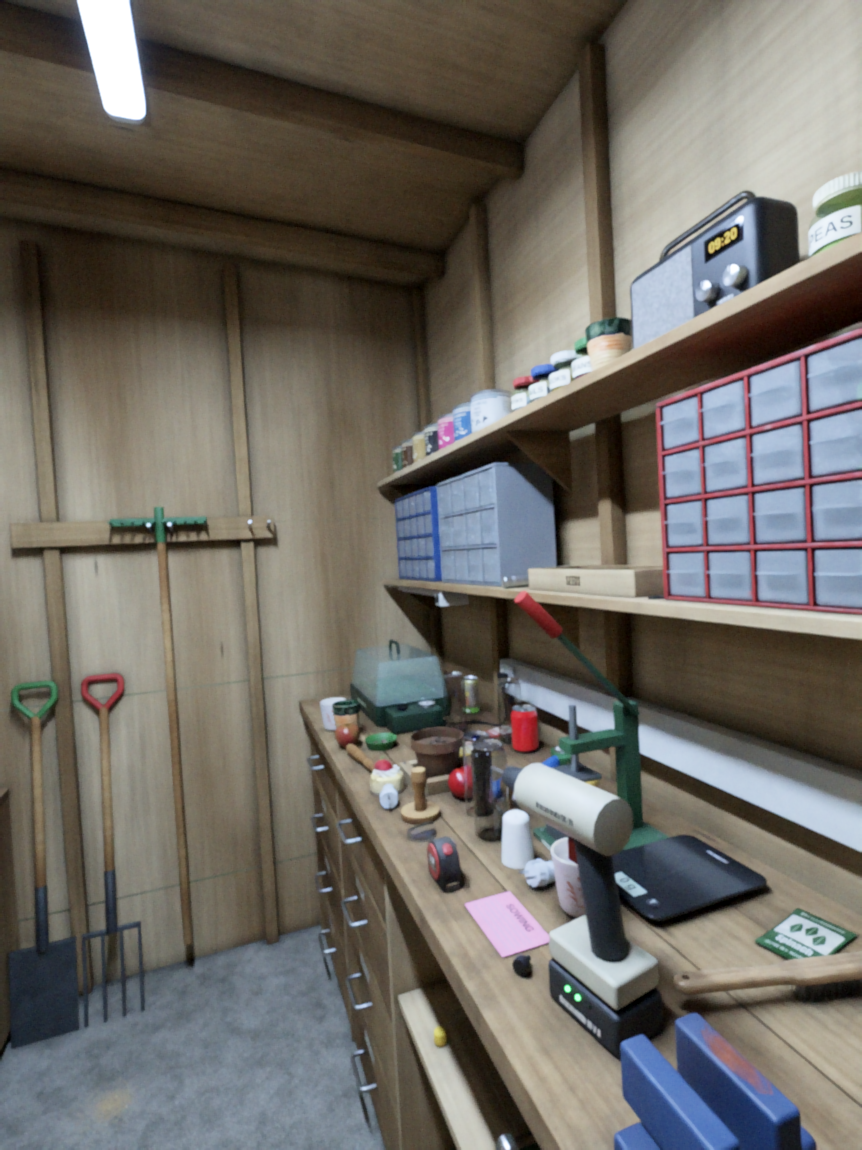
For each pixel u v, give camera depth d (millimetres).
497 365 1819
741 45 952
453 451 1579
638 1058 463
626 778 1059
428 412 2397
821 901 847
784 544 707
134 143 1591
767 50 910
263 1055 1710
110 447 2040
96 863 2037
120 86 1101
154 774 2097
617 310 1277
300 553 2268
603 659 1402
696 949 762
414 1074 1234
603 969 625
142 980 1918
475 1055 1059
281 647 2246
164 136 1565
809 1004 663
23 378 1949
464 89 1411
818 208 685
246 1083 1621
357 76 1373
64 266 1987
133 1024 1853
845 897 877
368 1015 1477
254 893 2220
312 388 2278
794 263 774
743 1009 661
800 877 945
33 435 1960
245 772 2205
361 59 1327
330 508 2306
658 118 1131
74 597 2006
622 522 1291
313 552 2285
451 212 1905
